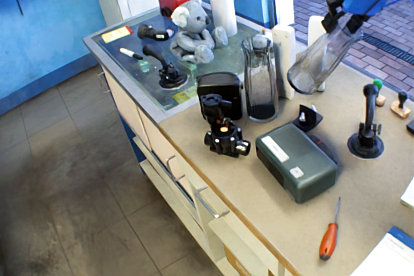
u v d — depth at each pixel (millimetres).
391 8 3317
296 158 693
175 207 1758
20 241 1848
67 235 1847
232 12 1214
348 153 763
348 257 580
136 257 1690
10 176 2301
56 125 2662
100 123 2574
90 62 3266
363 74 2500
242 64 2845
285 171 677
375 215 631
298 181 650
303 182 647
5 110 2994
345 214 649
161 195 1973
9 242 1849
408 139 757
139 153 2005
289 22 3197
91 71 3216
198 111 964
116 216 1906
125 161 2225
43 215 1982
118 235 1807
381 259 550
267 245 649
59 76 3157
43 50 2938
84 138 2474
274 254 639
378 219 623
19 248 1809
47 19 2813
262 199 715
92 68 3258
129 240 1774
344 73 989
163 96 1795
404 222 603
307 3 3603
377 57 2648
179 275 1583
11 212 2034
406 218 608
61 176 2216
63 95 2987
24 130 2701
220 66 2877
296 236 636
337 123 840
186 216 1706
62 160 2334
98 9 3035
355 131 809
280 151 709
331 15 637
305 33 3095
